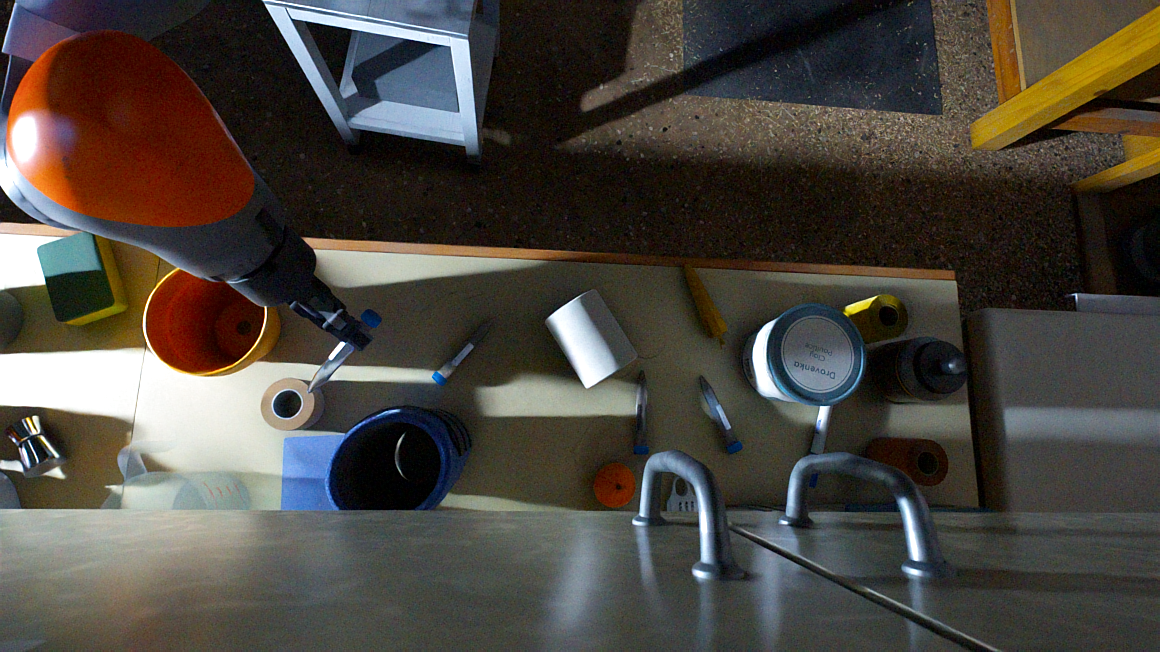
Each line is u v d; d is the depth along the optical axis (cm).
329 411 88.3
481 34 171.6
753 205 195.5
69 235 88.7
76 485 82.7
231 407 86.9
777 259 193.0
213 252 52.0
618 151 193.7
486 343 92.8
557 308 95.1
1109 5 197.5
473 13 121.8
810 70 207.3
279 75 185.2
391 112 164.2
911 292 102.7
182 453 85.0
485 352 92.5
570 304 86.4
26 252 87.6
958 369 85.3
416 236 180.7
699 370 95.9
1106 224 205.0
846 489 95.0
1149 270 197.0
